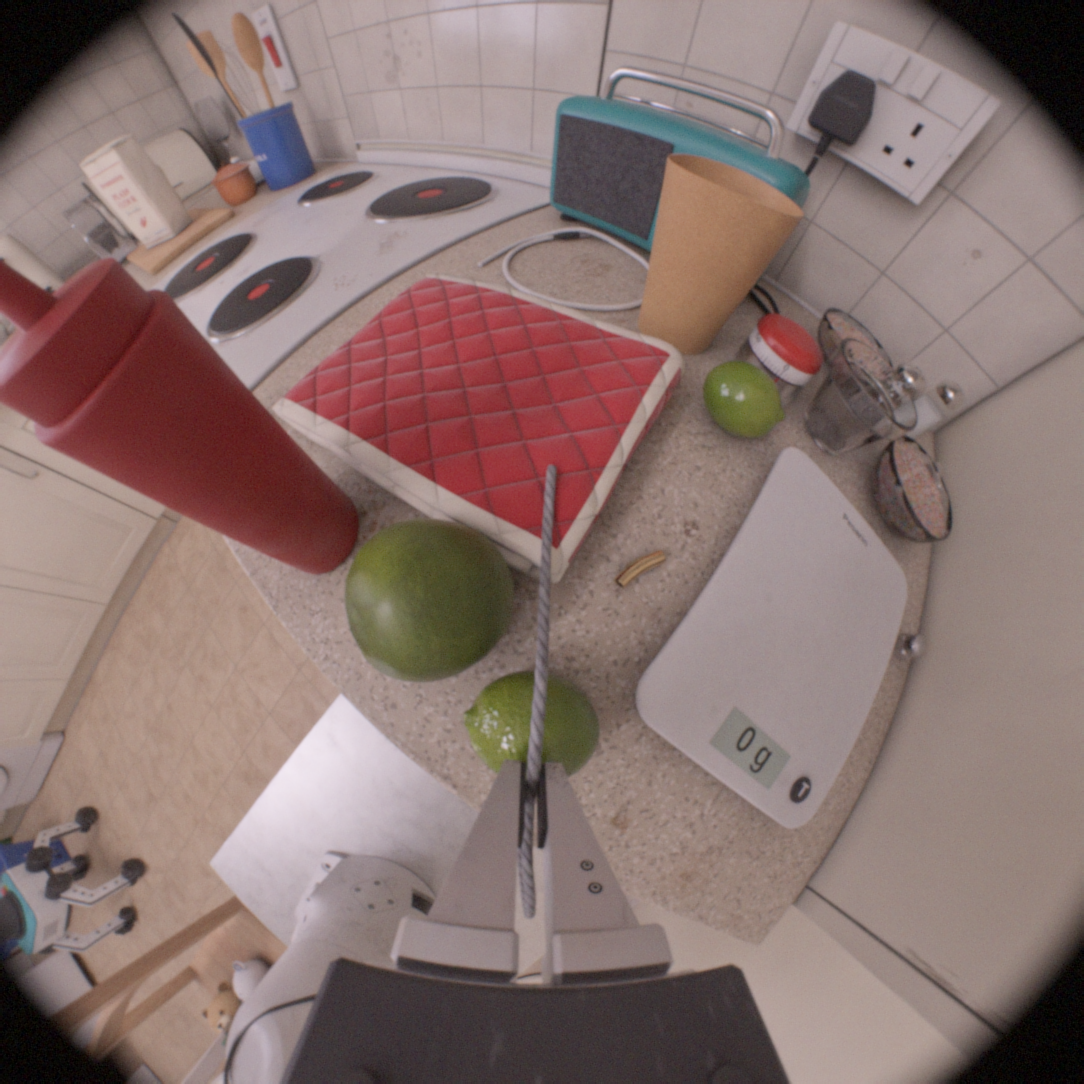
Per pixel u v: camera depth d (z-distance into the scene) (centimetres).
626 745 17.3
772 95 13.2
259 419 9.9
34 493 45.7
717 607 17.7
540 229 30.5
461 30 17.3
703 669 16.8
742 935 12.9
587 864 6.9
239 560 19.0
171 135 36.2
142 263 32.2
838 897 11.5
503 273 27.2
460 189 33.0
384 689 17.6
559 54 17.7
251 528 11.5
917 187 11.1
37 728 60.3
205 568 107.1
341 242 29.8
